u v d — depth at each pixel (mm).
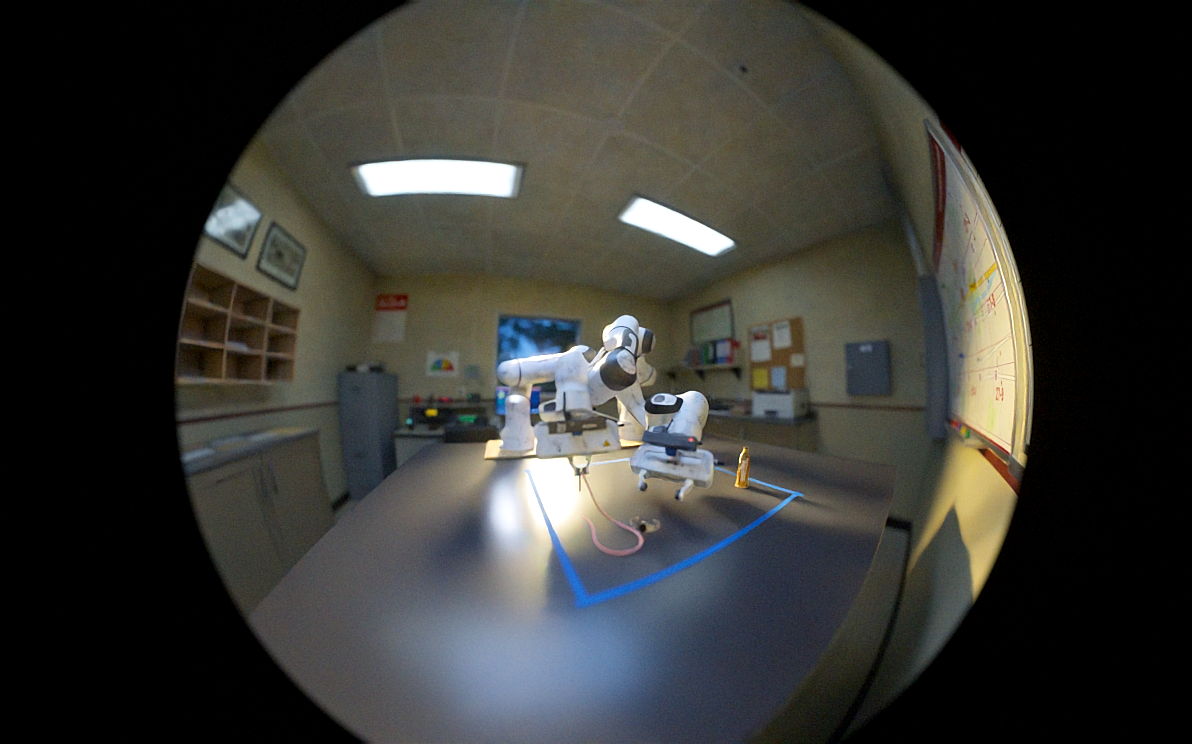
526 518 475
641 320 3649
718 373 2980
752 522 414
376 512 366
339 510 1293
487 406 2512
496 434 1738
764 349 2331
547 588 273
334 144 428
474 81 486
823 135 569
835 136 531
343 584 154
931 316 507
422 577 238
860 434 1362
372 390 1712
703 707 87
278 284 648
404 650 112
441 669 109
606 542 400
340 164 583
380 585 189
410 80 341
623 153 1084
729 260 2323
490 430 1710
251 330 438
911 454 905
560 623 210
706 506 517
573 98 689
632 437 1229
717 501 536
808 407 1865
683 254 2324
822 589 185
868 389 1264
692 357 3245
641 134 927
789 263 1939
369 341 2119
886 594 461
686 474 485
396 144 678
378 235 1444
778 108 541
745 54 316
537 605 238
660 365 3785
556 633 194
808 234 1525
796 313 1951
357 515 328
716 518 456
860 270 1267
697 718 77
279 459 547
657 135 924
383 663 83
